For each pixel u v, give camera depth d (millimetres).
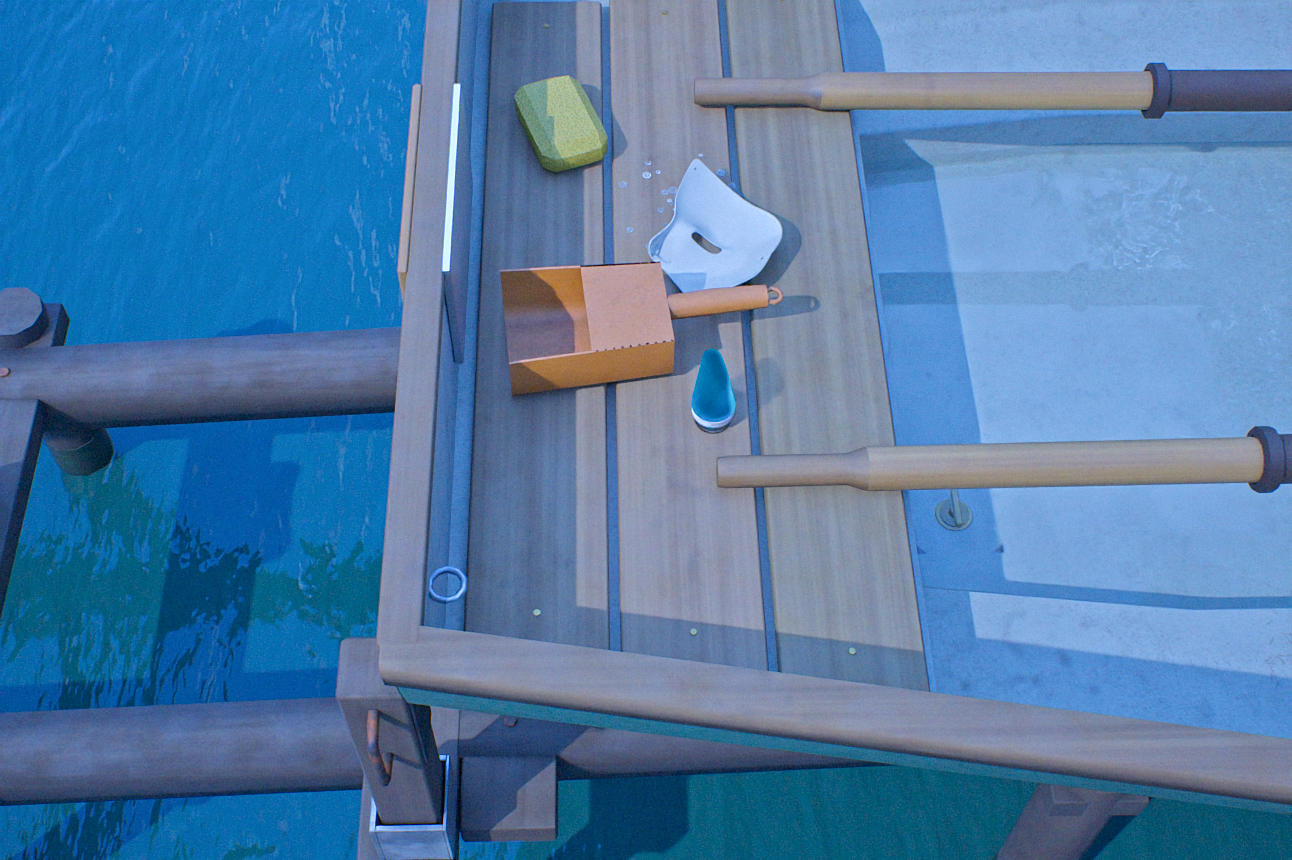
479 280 1761
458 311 1591
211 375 2325
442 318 1493
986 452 1556
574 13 1981
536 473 1590
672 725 1388
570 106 1824
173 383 2321
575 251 1758
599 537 1549
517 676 1278
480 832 1915
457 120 1630
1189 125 2064
